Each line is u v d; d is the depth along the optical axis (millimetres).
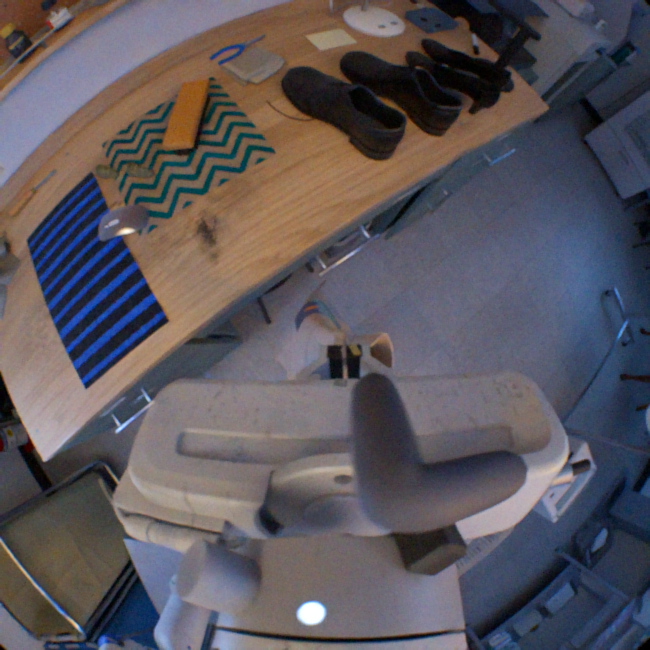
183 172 502
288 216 513
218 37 513
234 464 107
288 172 519
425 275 1389
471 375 143
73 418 455
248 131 517
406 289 1376
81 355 462
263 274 504
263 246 507
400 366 1352
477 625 1286
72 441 507
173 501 97
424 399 132
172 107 508
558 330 1444
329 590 50
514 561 1339
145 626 586
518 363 1406
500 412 118
